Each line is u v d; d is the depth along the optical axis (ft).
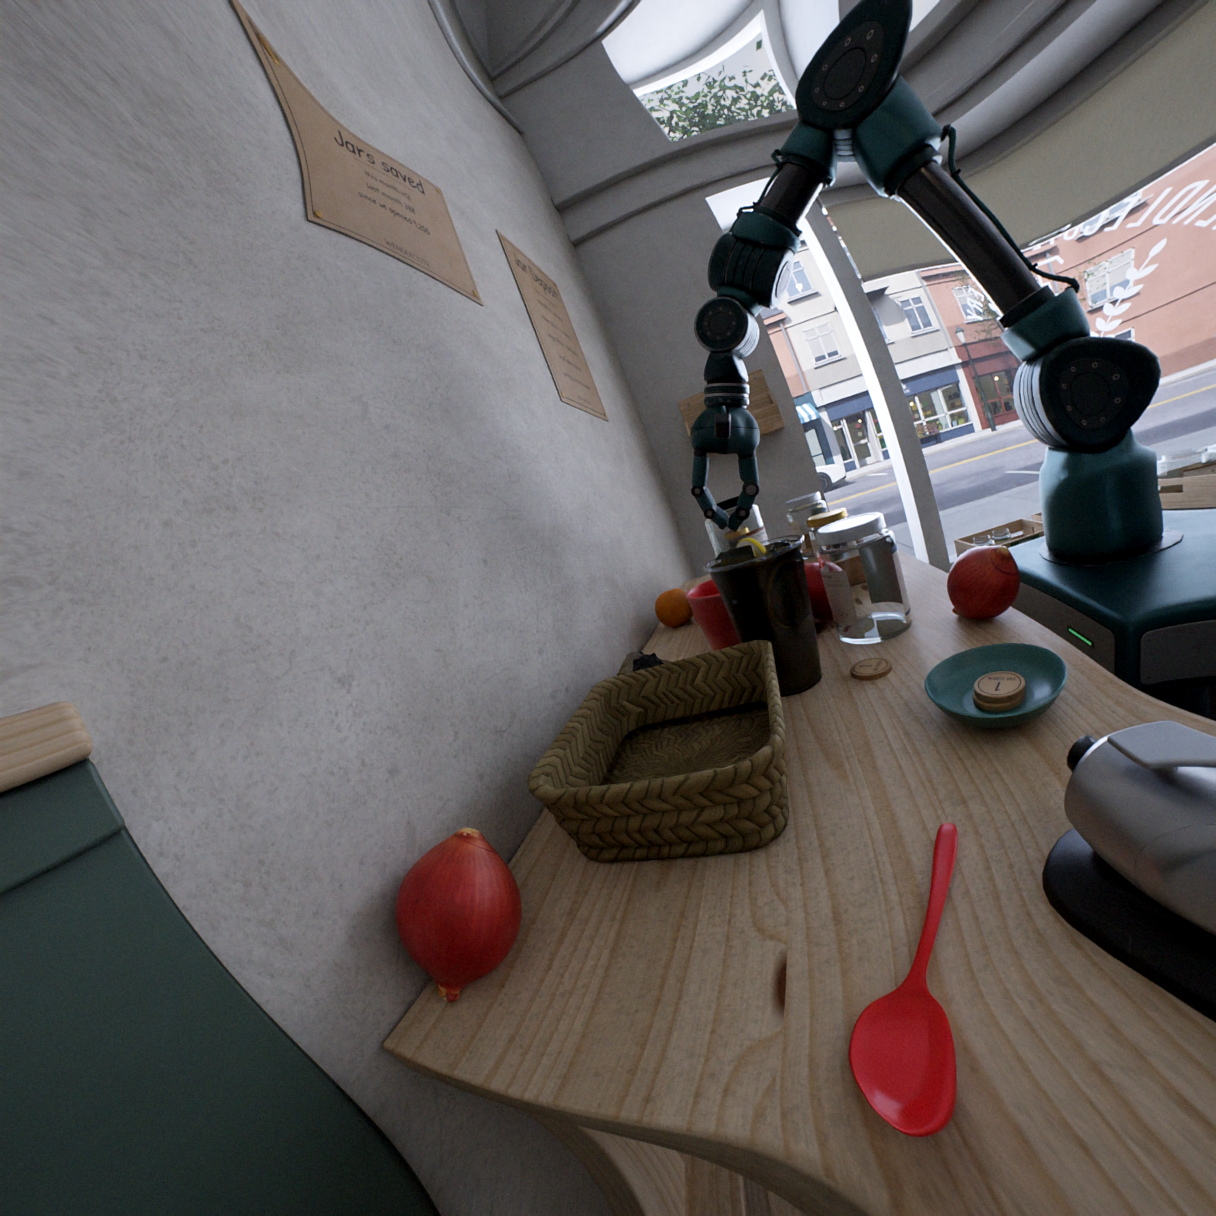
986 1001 0.317
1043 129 2.951
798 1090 0.319
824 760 0.953
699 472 1.838
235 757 0.553
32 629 0.319
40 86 0.458
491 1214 0.539
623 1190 0.617
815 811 0.812
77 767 0.303
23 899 0.272
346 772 0.724
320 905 0.583
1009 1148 0.253
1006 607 1.110
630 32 3.326
